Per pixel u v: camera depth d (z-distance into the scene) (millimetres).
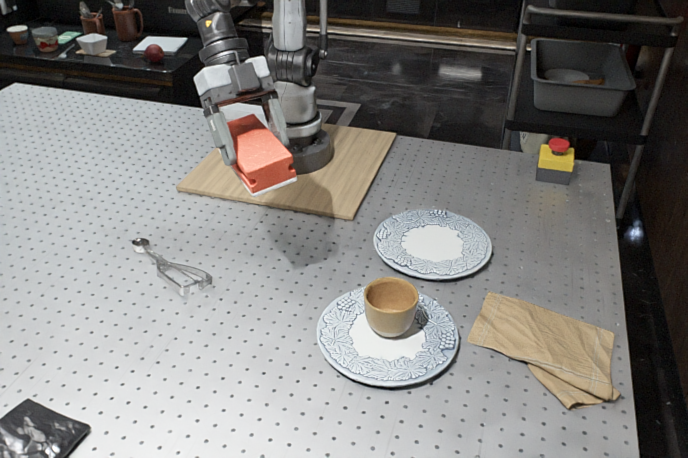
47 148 1429
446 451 777
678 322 1947
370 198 1264
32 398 839
